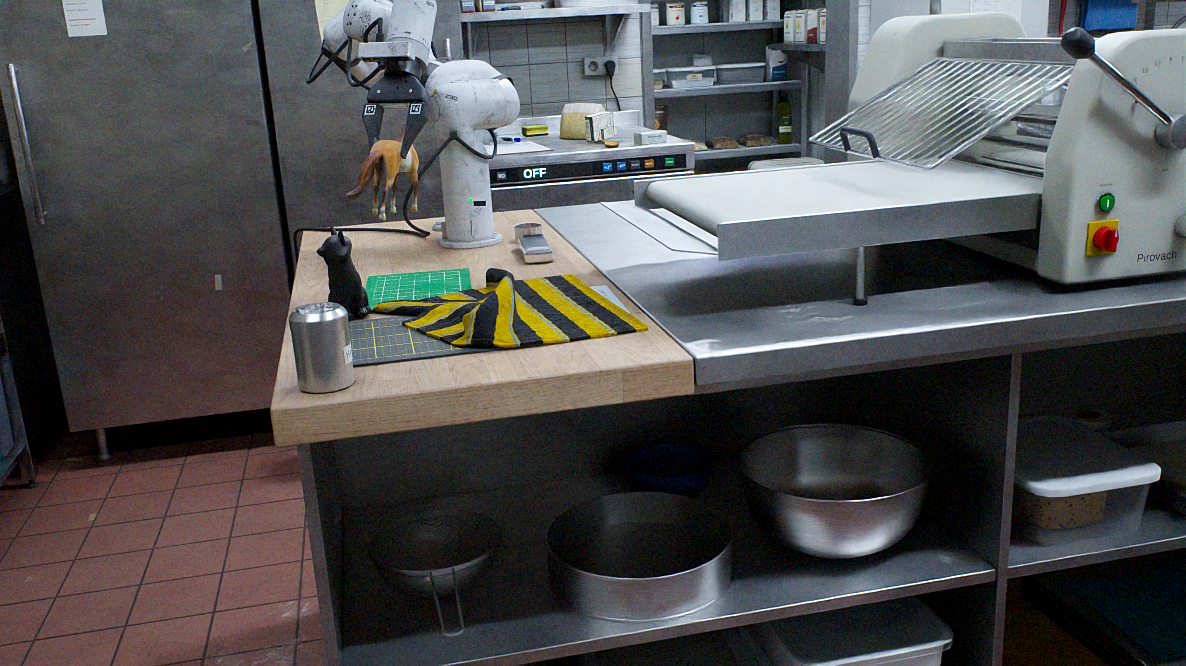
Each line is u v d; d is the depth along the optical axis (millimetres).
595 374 1314
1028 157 1919
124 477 3358
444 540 1757
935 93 1770
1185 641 1871
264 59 3443
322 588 1340
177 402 3413
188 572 2737
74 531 3002
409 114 1743
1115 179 1492
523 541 1739
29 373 3391
